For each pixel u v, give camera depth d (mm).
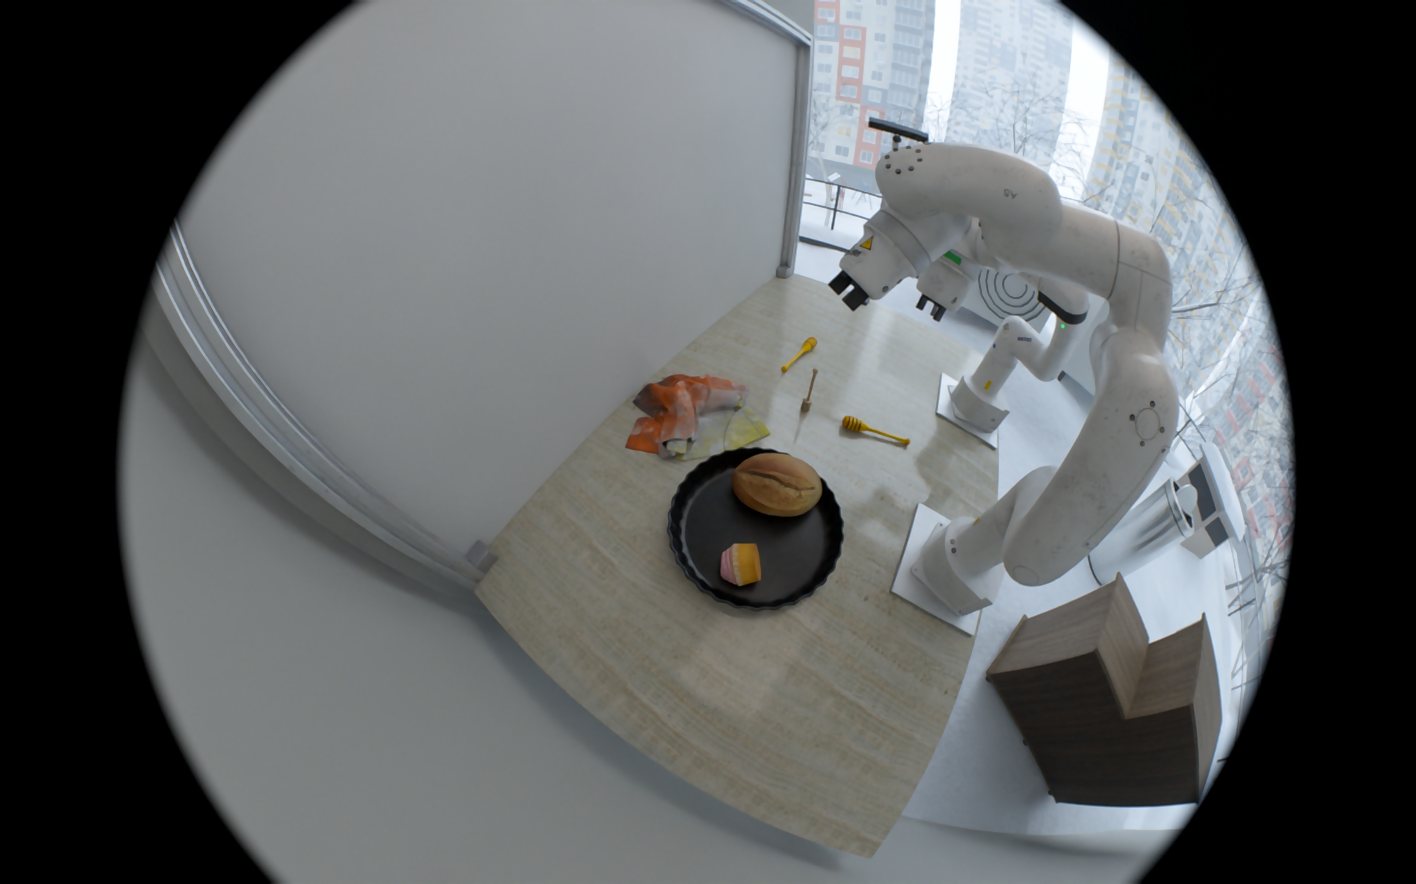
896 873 231
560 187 313
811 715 380
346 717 97
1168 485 534
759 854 257
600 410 648
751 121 484
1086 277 112
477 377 376
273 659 64
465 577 456
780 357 777
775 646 438
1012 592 1105
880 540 519
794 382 726
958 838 430
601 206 386
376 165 111
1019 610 1052
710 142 453
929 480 579
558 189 313
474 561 472
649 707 394
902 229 217
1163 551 547
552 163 278
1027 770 616
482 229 267
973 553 374
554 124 236
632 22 157
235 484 91
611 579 498
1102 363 118
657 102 310
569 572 503
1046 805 450
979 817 566
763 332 837
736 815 372
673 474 600
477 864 75
